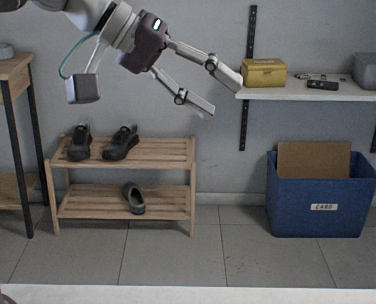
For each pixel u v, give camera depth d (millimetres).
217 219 2252
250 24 1953
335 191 1991
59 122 2179
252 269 1926
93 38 1995
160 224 2208
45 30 1980
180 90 477
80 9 407
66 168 2249
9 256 1978
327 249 2055
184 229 2174
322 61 2037
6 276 1865
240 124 2179
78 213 2074
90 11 405
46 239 2089
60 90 2105
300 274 1903
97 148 2082
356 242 2104
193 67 2052
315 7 1931
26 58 1925
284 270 1923
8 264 1931
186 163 1961
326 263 1970
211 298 557
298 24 1964
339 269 1935
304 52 2019
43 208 2317
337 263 1970
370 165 2072
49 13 1947
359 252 2039
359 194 2001
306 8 1933
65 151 2050
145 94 2112
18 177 1939
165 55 2028
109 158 1937
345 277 1891
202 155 2257
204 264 1950
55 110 2151
